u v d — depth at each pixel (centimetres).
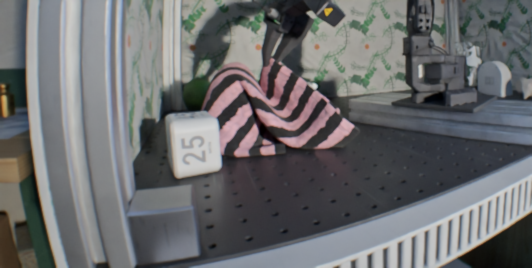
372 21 92.4
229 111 35.9
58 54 12.1
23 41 52.7
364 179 28.5
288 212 21.9
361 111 53.3
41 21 11.7
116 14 15.6
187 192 17.2
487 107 42.9
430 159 33.5
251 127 37.8
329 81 84.6
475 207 22.9
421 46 43.0
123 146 15.5
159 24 55.4
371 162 33.2
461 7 105.8
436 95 47.9
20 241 37.3
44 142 11.5
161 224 14.4
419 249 19.9
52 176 11.5
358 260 17.4
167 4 60.7
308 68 81.5
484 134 39.1
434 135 43.4
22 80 51.3
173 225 14.8
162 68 59.4
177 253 14.7
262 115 37.3
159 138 39.7
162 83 58.7
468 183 26.8
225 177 28.0
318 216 21.4
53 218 11.3
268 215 21.2
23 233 39.8
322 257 16.8
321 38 83.8
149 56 44.5
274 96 43.9
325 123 37.3
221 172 29.2
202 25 68.0
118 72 15.6
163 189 17.2
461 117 41.2
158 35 54.2
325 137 37.0
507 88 76.9
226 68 40.3
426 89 44.3
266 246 17.3
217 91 36.7
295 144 36.9
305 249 17.6
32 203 26.6
